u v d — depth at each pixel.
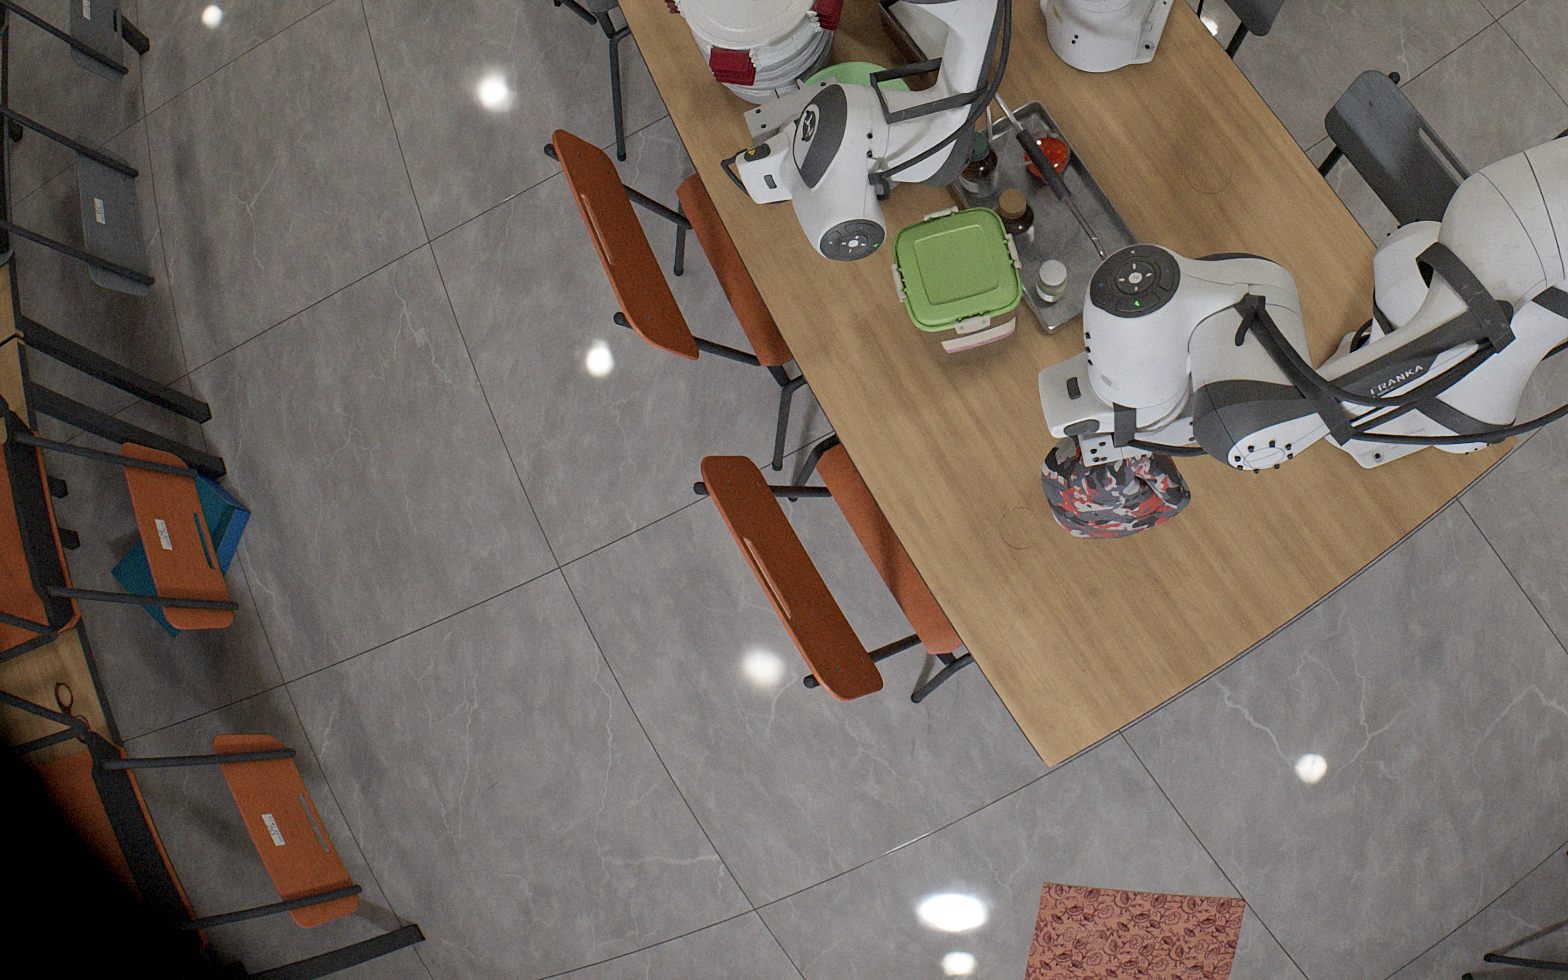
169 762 1.035
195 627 1.322
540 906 1.492
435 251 2.240
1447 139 2.369
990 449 1.346
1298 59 2.480
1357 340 1.232
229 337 2.099
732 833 1.622
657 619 1.850
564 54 2.502
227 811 1.482
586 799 1.635
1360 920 1.499
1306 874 1.566
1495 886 1.505
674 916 1.512
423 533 1.906
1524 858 1.531
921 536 1.287
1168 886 1.570
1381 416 0.782
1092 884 1.578
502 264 2.230
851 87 1.141
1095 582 1.254
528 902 1.493
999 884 1.580
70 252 1.555
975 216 1.235
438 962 1.378
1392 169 1.588
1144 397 0.887
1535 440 2.007
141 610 1.710
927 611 1.495
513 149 2.374
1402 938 1.466
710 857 1.590
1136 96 1.605
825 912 1.539
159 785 1.475
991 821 1.652
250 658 1.700
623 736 1.715
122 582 1.662
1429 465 1.314
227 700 1.634
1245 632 1.212
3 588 1.076
